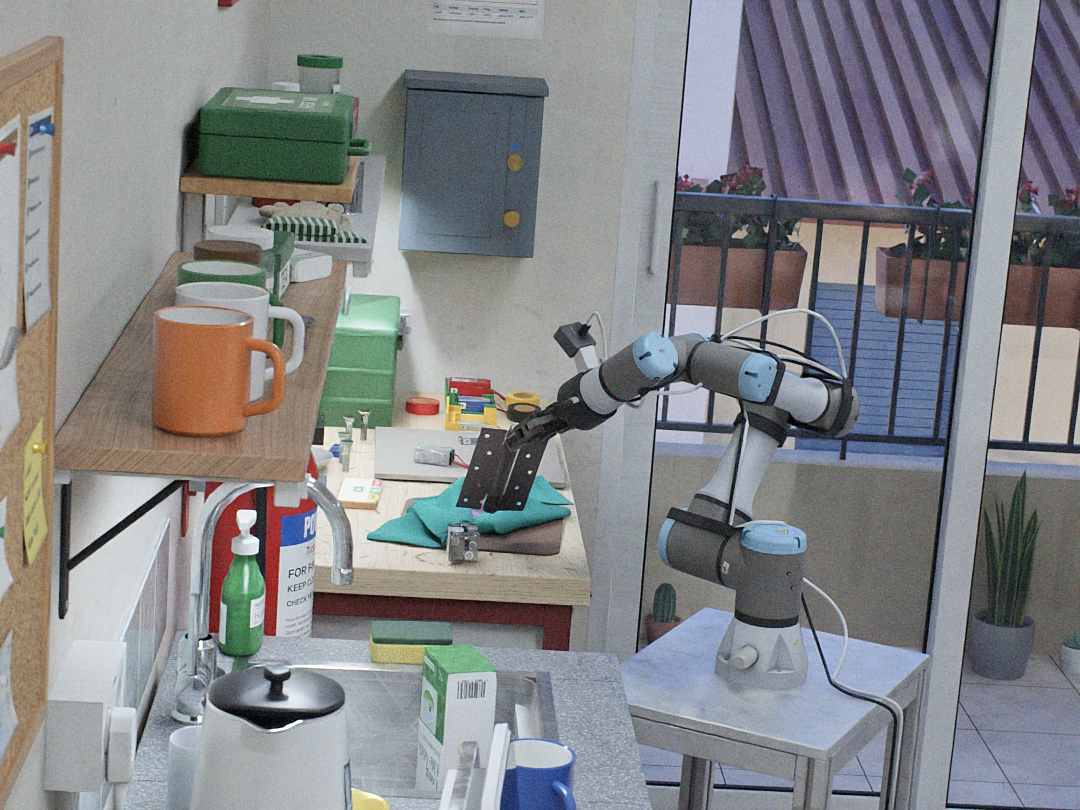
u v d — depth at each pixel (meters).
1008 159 4.296
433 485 3.672
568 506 3.608
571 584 3.250
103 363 2.109
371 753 2.729
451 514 3.392
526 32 4.194
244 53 3.608
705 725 3.055
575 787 2.414
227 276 2.061
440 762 2.573
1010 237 4.330
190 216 2.883
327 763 1.986
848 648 3.384
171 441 1.855
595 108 4.231
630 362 3.108
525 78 4.185
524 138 4.070
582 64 4.212
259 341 1.871
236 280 2.064
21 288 1.595
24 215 1.590
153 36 2.377
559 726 2.581
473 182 4.082
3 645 1.600
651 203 4.326
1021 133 4.286
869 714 3.139
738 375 3.090
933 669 4.517
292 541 2.972
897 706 3.178
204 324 1.922
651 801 4.596
